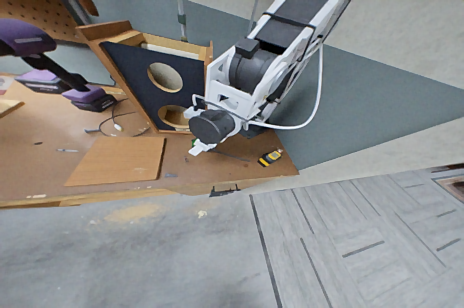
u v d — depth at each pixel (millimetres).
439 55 185
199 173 351
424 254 1124
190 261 772
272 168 420
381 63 245
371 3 256
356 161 281
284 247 928
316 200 1260
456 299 941
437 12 185
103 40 189
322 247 983
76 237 737
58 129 348
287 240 964
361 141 280
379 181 1668
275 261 862
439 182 1955
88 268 670
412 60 209
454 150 170
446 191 1843
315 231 1054
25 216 750
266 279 791
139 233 808
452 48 175
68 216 790
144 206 912
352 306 793
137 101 281
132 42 237
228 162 398
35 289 595
